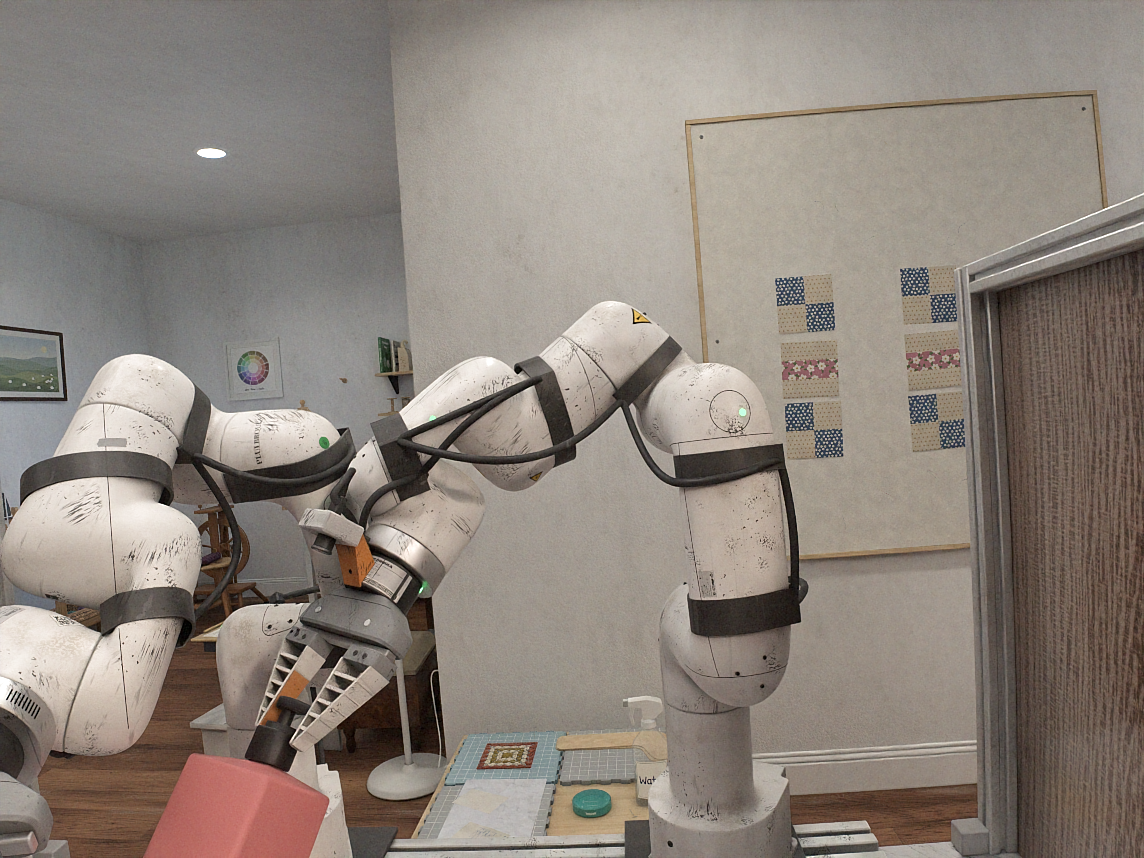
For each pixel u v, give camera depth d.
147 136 3.454
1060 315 0.602
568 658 2.226
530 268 2.197
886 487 2.115
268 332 5.299
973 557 0.736
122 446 0.505
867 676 2.155
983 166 2.063
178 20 2.490
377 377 5.244
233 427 0.602
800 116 2.100
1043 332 0.630
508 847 0.757
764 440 0.546
